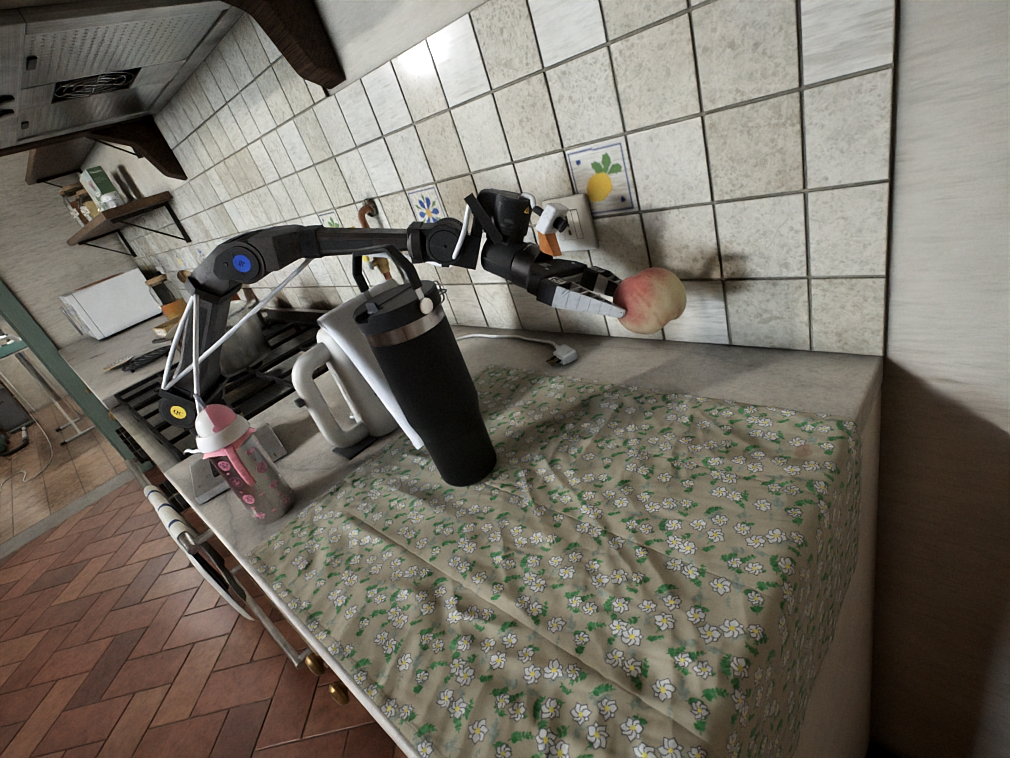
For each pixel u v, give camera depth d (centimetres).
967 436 58.3
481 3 68.7
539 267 62.9
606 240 75.0
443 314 54.3
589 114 66.1
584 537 49.3
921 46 43.9
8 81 94.8
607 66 61.3
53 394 592.4
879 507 70.6
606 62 61.1
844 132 49.7
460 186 89.1
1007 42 40.6
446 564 51.9
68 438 452.2
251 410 120.0
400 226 107.5
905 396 60.4
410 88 84.2
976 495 61.2
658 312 57.6
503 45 68.8
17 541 301.5
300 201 130.6
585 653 39.3
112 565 244.7
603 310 58.7
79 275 297.4
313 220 131.7
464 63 74.5
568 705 36.4
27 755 162.0
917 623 77.1
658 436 58.9
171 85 135.6
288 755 134.8
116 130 160.8
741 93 53.6
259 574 60.2
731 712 33.4
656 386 68.2
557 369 81.2
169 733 152.4
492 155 80.4
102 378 186.3
